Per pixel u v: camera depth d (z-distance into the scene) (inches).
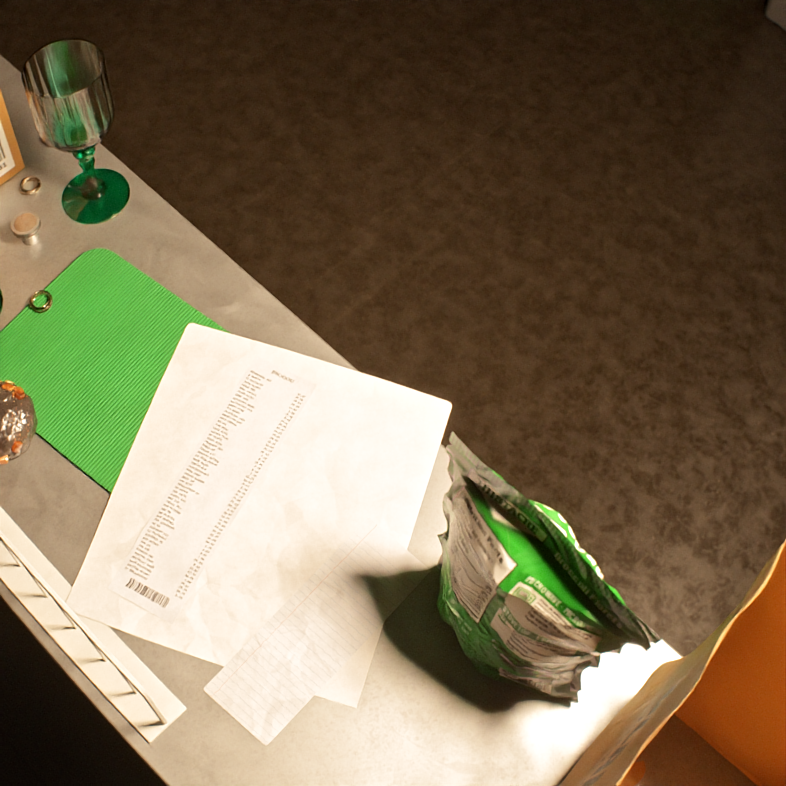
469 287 90.67
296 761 34.39
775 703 28.43
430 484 39.46
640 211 95.61
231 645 36.16
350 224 93.28
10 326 41.69
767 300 91.66
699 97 103.26
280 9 106.40
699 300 91.25
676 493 82.41
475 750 34.84
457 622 34.48
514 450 83.60
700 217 95.70
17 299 42.50
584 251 93.09
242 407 40.38
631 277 92.02
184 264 43.62
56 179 45.56
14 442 37.17
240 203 93.92
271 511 38.47
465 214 94.38
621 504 81.78
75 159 46.13
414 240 92.76
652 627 77.12
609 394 86.36
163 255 43.79
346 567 37.58
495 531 30.01
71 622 35.34
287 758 34.43
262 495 38.75
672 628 77.12
